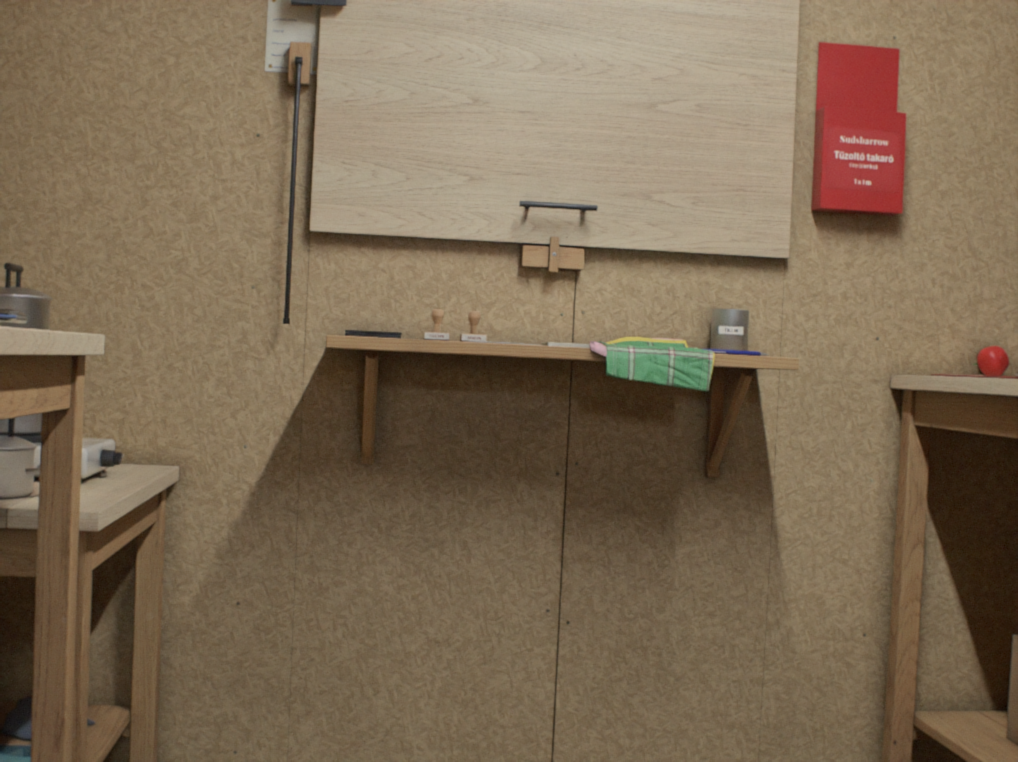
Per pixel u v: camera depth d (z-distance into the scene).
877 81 2.636
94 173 2.495
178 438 2.521
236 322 2.527
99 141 2.494
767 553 2.640
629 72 2.563
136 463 2.514
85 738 1.832
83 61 2.488
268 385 2.536
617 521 2.608
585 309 2.593
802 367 2.639
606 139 2.560
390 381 2.558
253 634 2.542
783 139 2.595
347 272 2.546
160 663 2.526
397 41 2.518
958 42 2.658
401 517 2.566
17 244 2.483
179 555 2.525
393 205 2.521
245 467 2.534
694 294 2.614
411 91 2.522
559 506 2.596
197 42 2.509
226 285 2.524
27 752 2.162
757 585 2.639
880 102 2.638
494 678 2.590
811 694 2.655
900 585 2.600
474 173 2.536
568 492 2.597
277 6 2.521
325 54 2.504
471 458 2.577
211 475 2.528
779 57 2.592
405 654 2.572
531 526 2.591
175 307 2.515
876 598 2.664
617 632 2.613
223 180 2.519
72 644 1.728
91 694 2.514
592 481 2.601
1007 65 2.669
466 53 2.531
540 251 2.552
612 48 2.559
